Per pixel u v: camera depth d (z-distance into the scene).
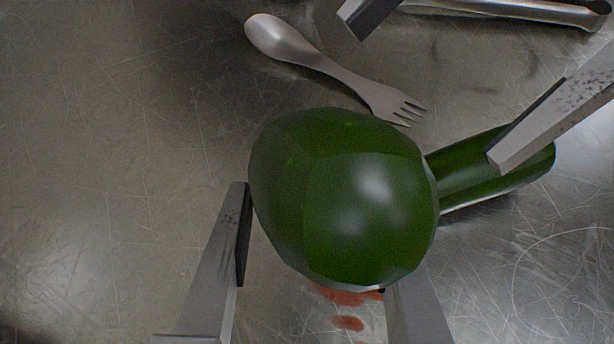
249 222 0.164
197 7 0.472
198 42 0.449
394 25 0.460
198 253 0.347
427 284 0.136
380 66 0.434
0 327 0.321
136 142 0.394
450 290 0.334
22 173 0.380
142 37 0.452
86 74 0.430
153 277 0.338
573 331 0.320
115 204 0.366
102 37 0.452
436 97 0.417
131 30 0.456
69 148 0.391
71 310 0.327
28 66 0.434
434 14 0.467
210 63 0.436
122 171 0.381
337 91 0.420
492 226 0.358
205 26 0.459
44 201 0.367
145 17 0.465
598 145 0.393
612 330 0.321
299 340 0.317
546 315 0.326
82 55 0.441
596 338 0.318
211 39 0.451
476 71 0.432
